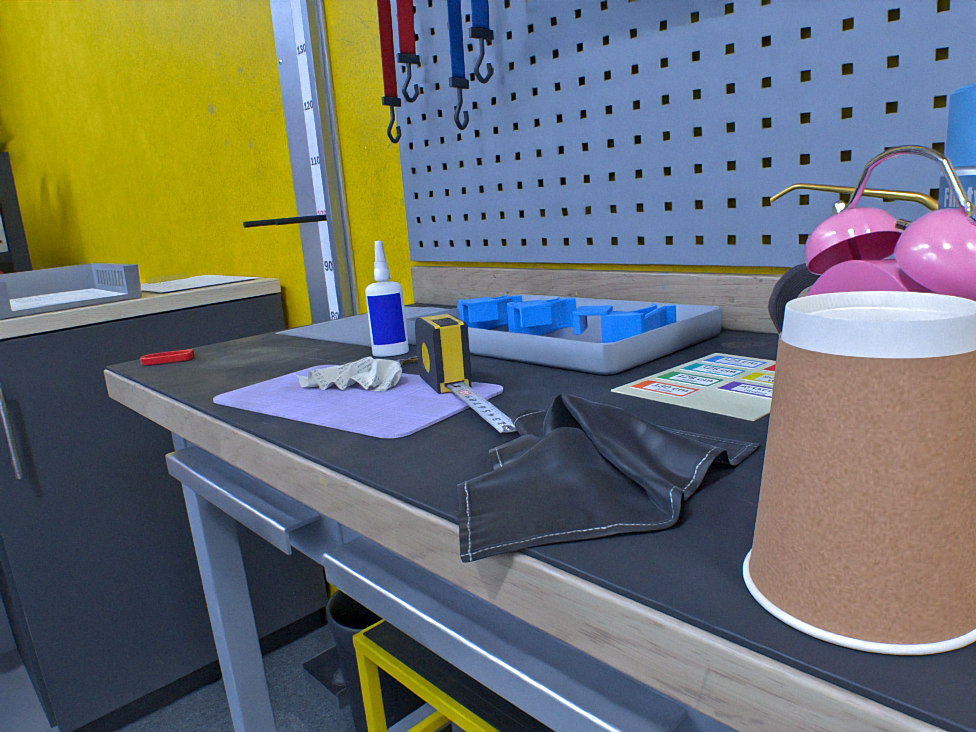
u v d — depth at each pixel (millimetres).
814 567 234
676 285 774
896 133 583
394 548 399
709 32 684
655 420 474
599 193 826
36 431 1185
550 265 929
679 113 728
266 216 1497
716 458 378
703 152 718
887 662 220
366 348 800
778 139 658
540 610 314
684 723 331
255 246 1568
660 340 633
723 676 246
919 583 219
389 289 728
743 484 362
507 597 330
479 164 985
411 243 1116
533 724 778
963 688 205
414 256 1118
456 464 424
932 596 219
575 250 873
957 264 263
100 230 2484
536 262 946
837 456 224
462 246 1027
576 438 376
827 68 612
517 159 930
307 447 477
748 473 375
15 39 2882
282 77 1310
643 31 736
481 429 485
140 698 1421
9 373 1147
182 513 1383
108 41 2011
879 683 211
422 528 372
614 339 653
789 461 241
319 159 1235
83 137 2404
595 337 739
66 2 2241
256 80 1403
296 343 868
